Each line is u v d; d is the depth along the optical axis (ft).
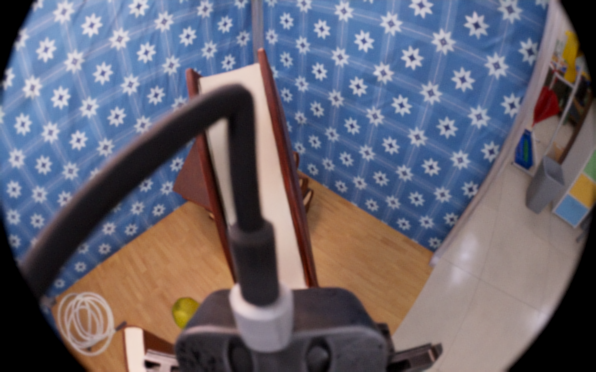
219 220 0.383
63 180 1.251
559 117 8.936
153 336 0.930
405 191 1.854
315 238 2.068
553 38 0.676
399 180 1.847
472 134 1.302
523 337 2.634
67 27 0.917
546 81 9.657
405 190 1.850
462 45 1.109
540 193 4.536
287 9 1.745
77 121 1.220
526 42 0.839
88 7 0.965
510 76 0.990
